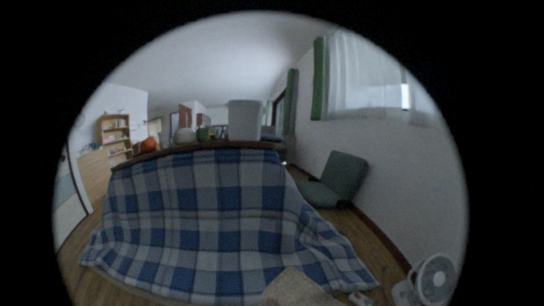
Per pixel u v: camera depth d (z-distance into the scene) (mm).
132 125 1189
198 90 2048
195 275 311
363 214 693
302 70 914
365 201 673
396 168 375
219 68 1149
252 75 1584
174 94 1814
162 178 323
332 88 629
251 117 305
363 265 365
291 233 363
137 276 240
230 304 257
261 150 348
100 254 191
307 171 1528
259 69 1310
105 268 182
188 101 2712
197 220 385
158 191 341
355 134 632
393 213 439
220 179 361
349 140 717
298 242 434
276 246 374
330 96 656
